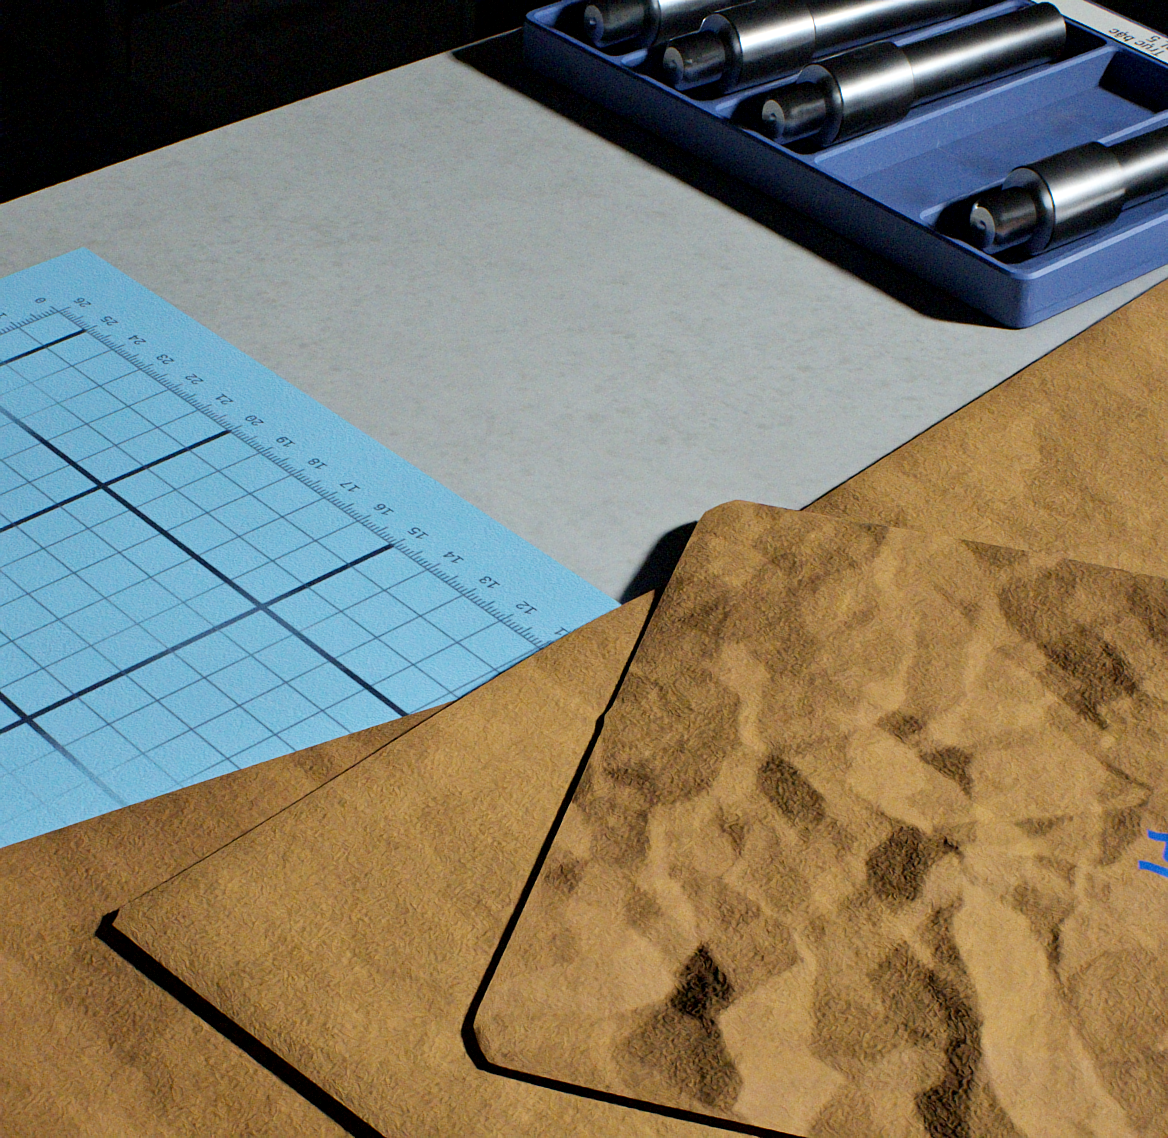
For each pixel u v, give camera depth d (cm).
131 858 46.8
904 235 64.7
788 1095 42.4
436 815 47.8
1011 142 70.0
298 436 57.9
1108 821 48.1
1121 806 48.5
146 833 47.3
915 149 69.1
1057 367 61.0
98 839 47.2
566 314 63.0
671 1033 43.5
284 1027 43.5
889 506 56.4
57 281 62.9
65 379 59.5
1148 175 66.3
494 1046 43.2
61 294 62.5
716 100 71.3
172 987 44.5
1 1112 42.2
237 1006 43.9
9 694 50.7
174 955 44.7
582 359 61.4
